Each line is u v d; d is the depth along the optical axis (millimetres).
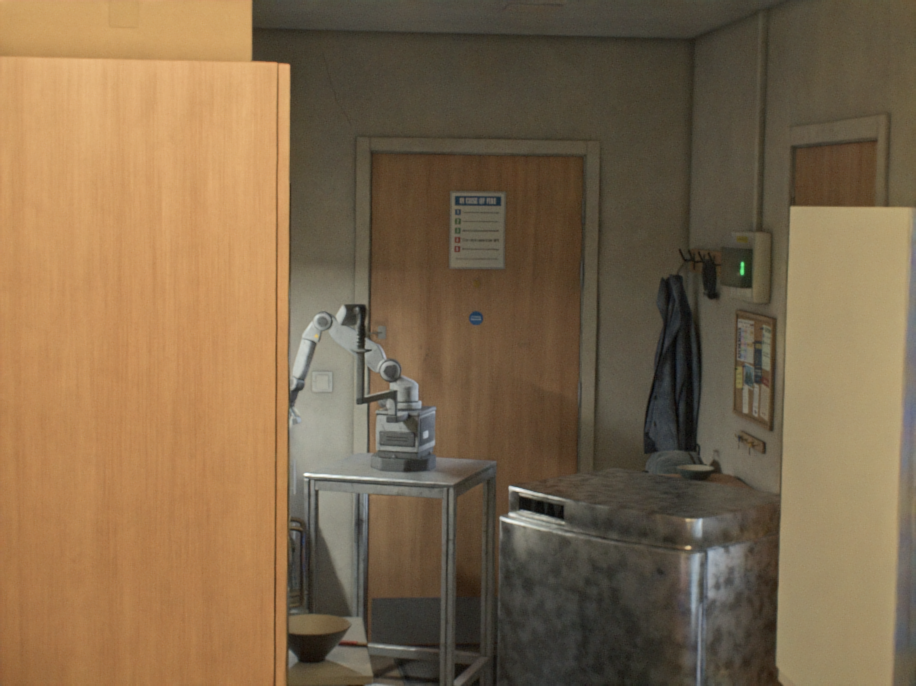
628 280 6846
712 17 6004
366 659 4001
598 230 6816
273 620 2773
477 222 6760
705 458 6563
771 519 4862
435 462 6041
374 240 6731
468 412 6828
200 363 2725
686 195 6839
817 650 3421
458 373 6811
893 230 3003
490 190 6760
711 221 6491
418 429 5914
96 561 2736
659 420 6656
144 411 2723
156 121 2685
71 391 2708
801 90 5361
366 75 6671
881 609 3053
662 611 4643
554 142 6754
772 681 4900
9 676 2738
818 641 3415
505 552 5064
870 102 4725
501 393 6835
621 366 6873
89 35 2757
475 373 6817
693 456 6312
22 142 2667
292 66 6640
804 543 3512
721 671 4713
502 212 6767
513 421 6850
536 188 6777
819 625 3409
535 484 5127
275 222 2717
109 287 2700
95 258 2694
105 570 2738
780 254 5580
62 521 2725
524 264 6799
